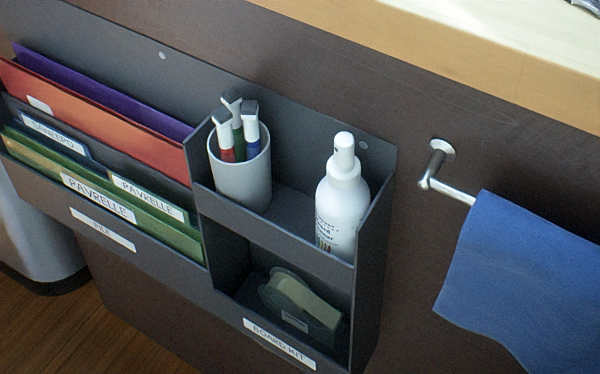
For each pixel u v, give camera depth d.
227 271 0.696
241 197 0.560
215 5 0.518
